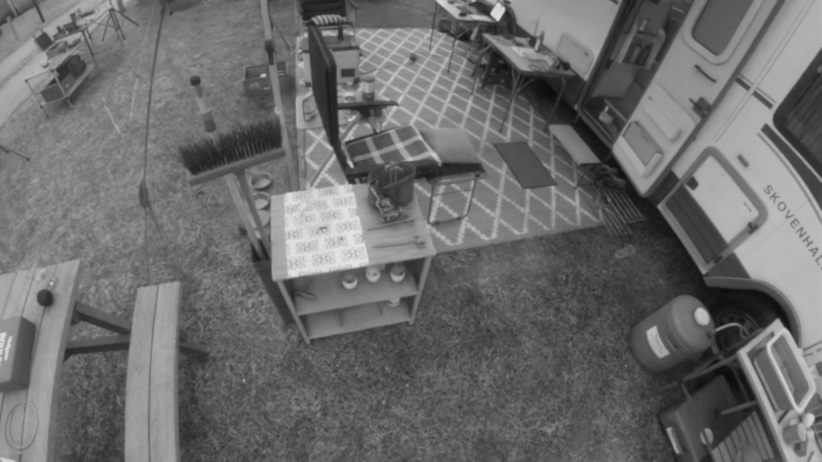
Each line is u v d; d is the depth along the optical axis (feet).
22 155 7.336
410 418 5.216
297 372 5.438
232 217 7.160
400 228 4.380
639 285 7.285
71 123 8.883
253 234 4.089
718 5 4.049
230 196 7.509
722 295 6.181
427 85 11.352
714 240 5.603
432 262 6.978
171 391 3.662
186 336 4.479
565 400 5.558
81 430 4.042
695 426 4.720
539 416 5.386
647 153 6.391
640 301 7.016
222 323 5.739
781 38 3.303
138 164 7.876
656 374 5.968
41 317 2.930
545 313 6.593
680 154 5.770
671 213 6.686
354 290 4.959
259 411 4.958
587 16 7.696
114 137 8.504
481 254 7.284
